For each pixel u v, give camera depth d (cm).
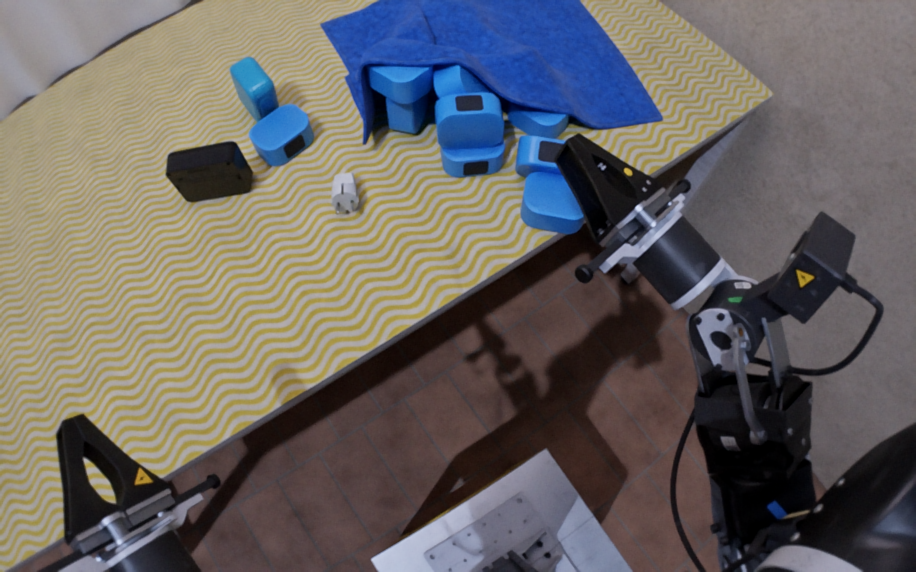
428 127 71.8
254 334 58.5
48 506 48.4
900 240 71.2
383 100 74.4
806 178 85.1
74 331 58.6
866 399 94.2
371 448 130.5
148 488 30.8
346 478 127.0
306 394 56.8
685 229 35.1
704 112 73.7
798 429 31.6
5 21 65.6
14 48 70.1
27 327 58.8
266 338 58.3
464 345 142.8
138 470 31.0
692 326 36.3
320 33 82.3
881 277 78.6
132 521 28.5
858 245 80.7
